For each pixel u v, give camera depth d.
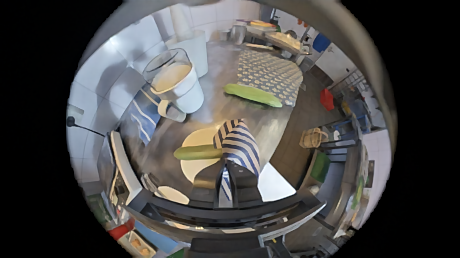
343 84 1.060
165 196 0.135
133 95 0.231
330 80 1.339
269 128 0.209
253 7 0.292
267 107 0.228
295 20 0.769
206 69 0.272
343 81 1.010
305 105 1.310
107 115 0.131
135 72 0.183
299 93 1.397
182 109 0.169
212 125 0.206
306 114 1.245
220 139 0.176
